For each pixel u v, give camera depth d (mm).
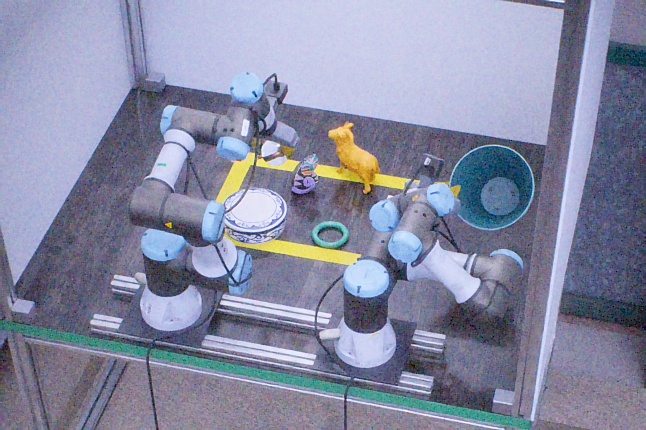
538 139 3531
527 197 3131
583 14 2231
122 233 3296
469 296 2812
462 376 3010
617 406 4061
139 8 3514
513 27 3320
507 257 2902
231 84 2816
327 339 2969
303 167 3343
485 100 3485
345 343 2961
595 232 4063
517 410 2918
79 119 3367
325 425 3997
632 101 3721
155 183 2732
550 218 2550
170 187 2748
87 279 3192
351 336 2944
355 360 2963
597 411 4047
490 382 3000
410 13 3359
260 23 3480
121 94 3609
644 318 4224
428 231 2791
